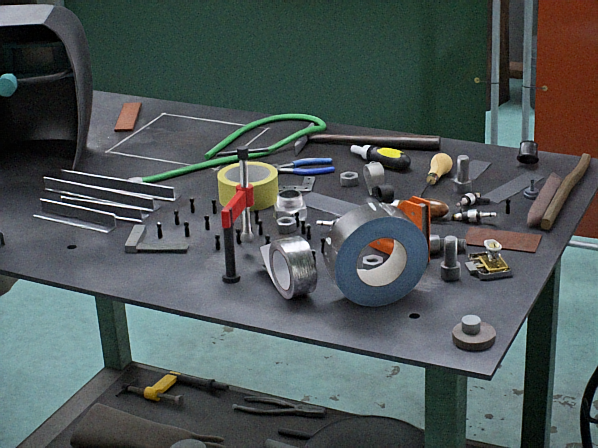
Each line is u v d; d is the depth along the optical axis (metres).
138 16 3.745
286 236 1.989
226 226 1.812
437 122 3.461
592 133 3.280
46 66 5.518
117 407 2.654
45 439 2.544
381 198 2.104
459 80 3.384
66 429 2.577
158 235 1.991
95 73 3.897
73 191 2.153
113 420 2.547
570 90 3.260
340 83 3.542
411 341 1.680
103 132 2.434
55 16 2.177
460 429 1.762
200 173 2.233
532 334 2.301
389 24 3.407
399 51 3.426
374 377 3.116
